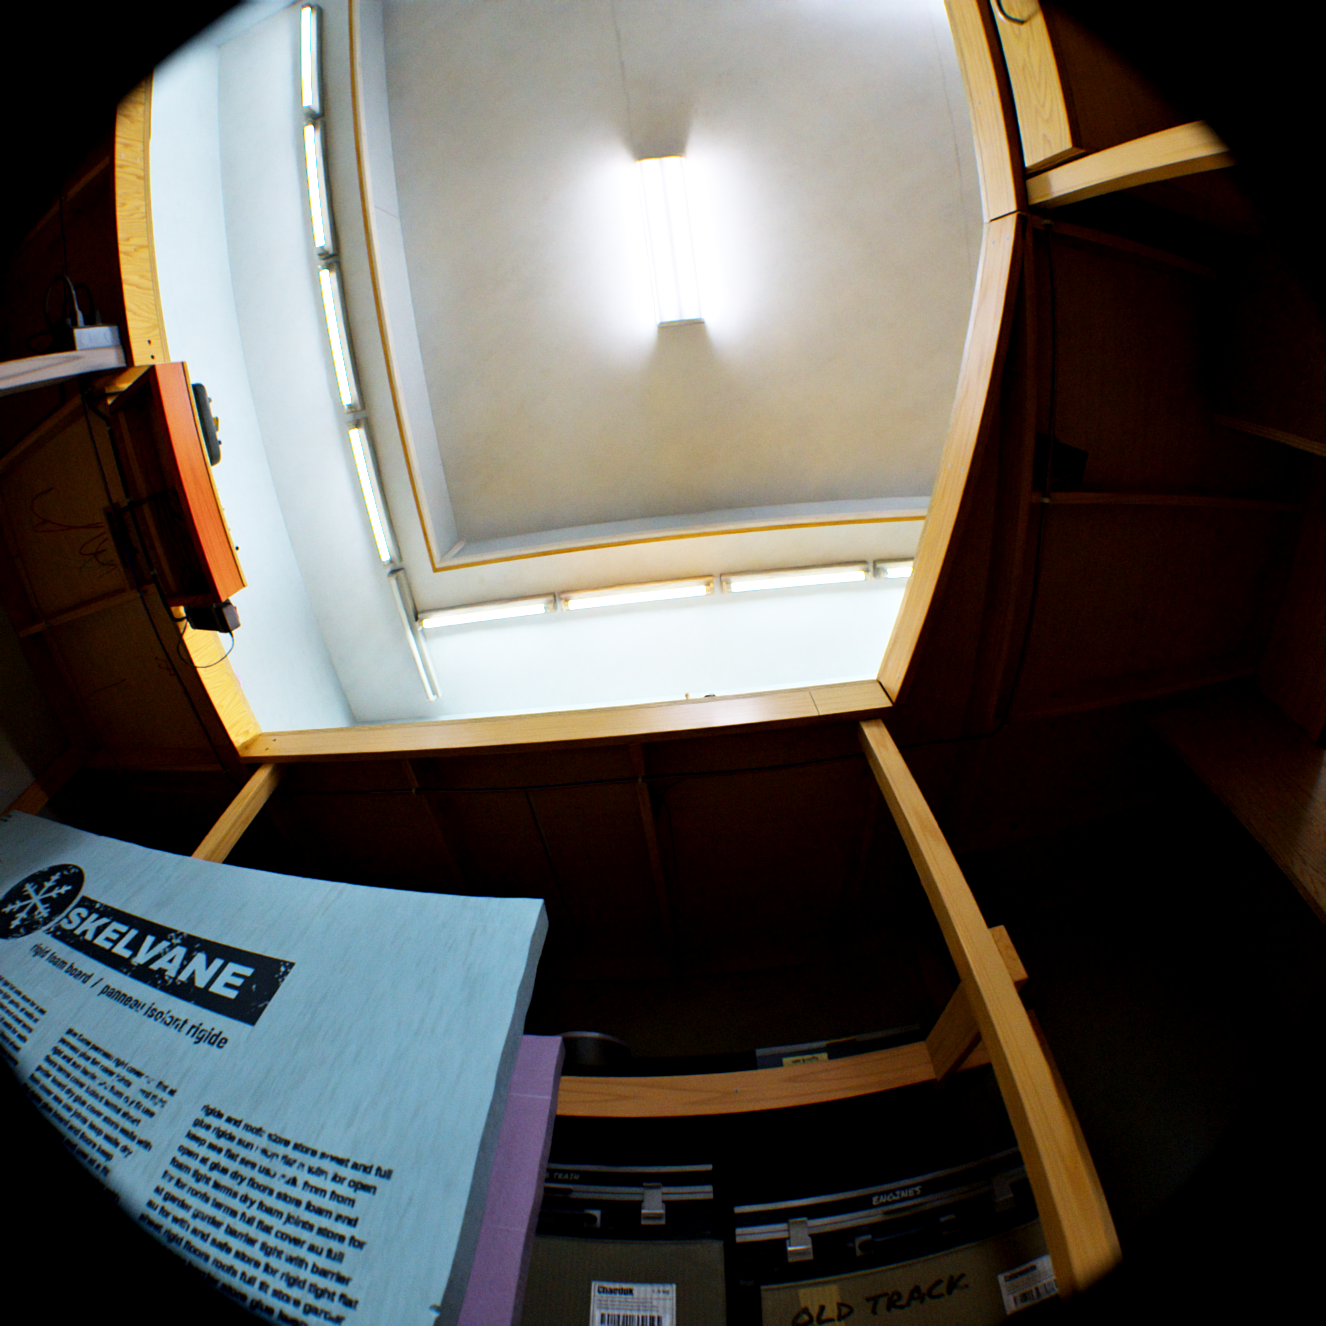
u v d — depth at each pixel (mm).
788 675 2351
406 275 1572
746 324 1691
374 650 2317
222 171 1257
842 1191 707
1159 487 683
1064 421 668
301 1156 228
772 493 1982
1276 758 625
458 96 1248
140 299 531
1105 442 675
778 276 1603
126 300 502
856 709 838
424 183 1414
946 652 866
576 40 1156
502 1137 299
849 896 1079
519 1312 179
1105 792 1037
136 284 513
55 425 584
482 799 1032
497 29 1110
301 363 1710
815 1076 615
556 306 1666
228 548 710
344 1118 266
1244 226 326
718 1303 347
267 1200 188
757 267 1590
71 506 721
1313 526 587
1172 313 550
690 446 1906
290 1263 151
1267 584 746
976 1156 685
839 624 2233
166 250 1128
